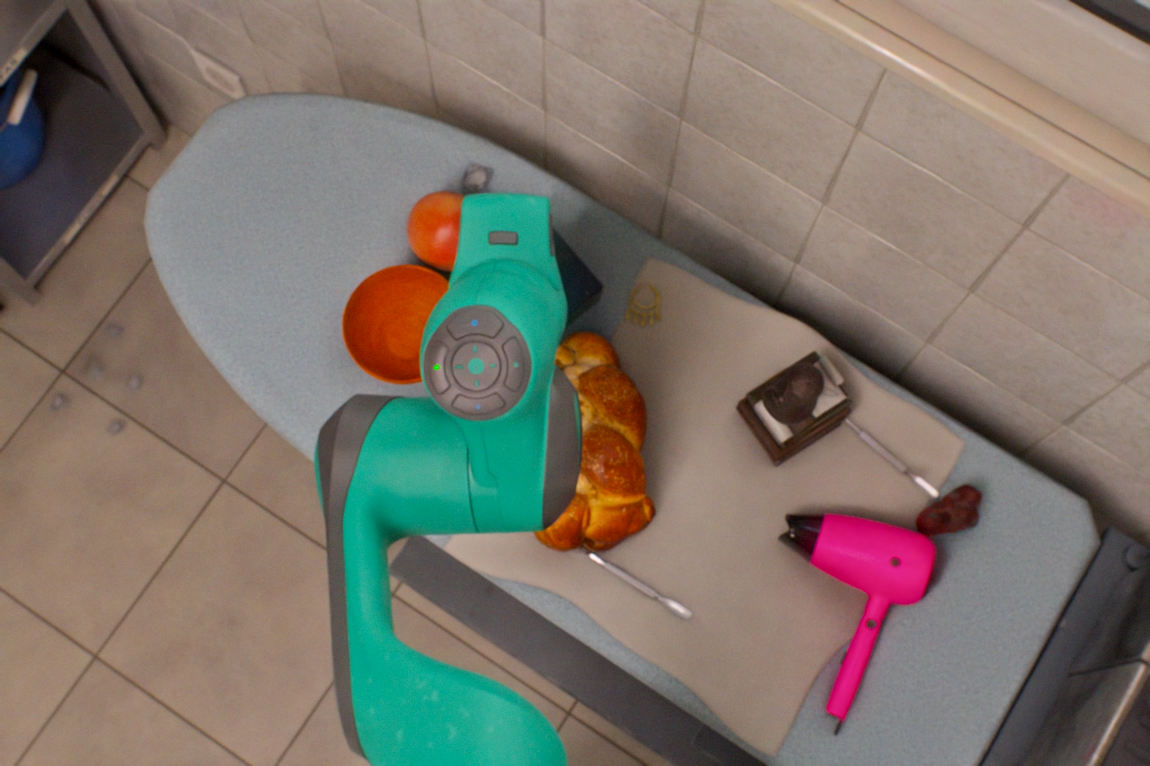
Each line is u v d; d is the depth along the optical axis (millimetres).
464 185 1472
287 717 2198
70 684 2209
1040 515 1382
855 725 1326
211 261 1446
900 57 993
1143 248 1047
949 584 1363
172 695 2206
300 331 1427
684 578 1362
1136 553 1421
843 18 1001
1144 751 1189
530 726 814
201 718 2197
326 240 1454
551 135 1521
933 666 1341
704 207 1448
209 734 2190
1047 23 915
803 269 1436
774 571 1364
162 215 1460
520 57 1398
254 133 1486
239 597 2248
